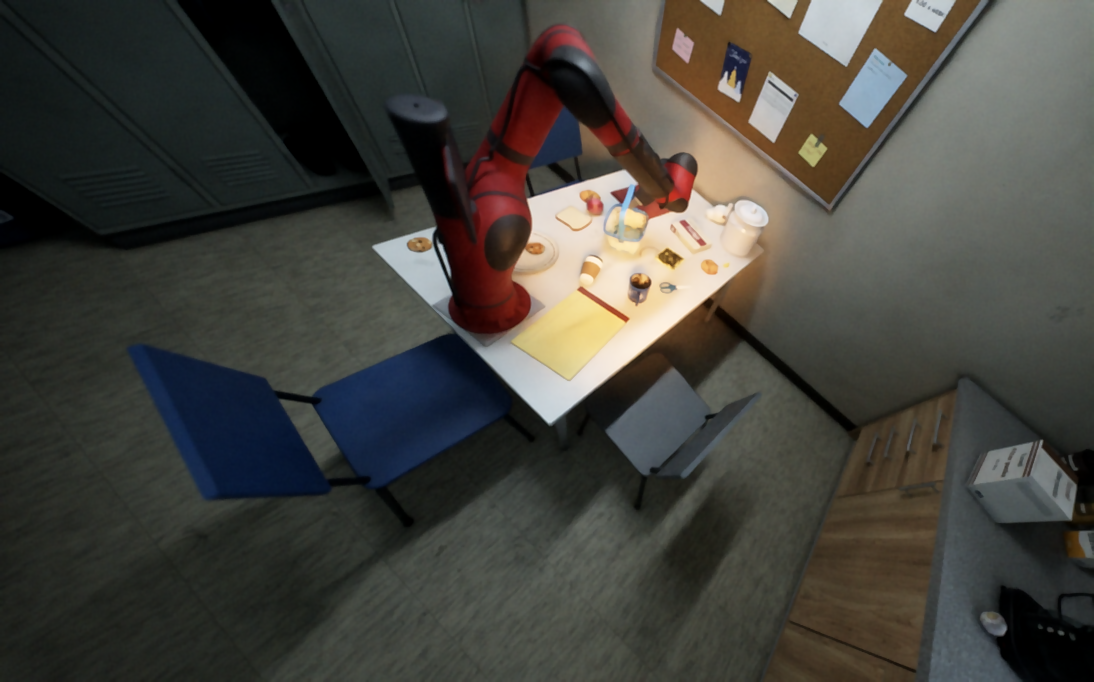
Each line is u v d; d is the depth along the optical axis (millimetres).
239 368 1246
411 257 1001
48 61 964
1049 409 1355
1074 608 1016
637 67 1571
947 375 1534
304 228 1596
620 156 763
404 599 1094
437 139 565
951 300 1339
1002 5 858
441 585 1142
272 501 1102
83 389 1081
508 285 910
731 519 1607
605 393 1270
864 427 2016
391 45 1474
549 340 1014
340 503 1157
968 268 1240
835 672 1007
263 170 1431
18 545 896
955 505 1059
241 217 1490
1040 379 1311
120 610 900
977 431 1298
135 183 1211
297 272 1486
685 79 1454
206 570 984
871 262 1443
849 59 1088
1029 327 1232
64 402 1052
